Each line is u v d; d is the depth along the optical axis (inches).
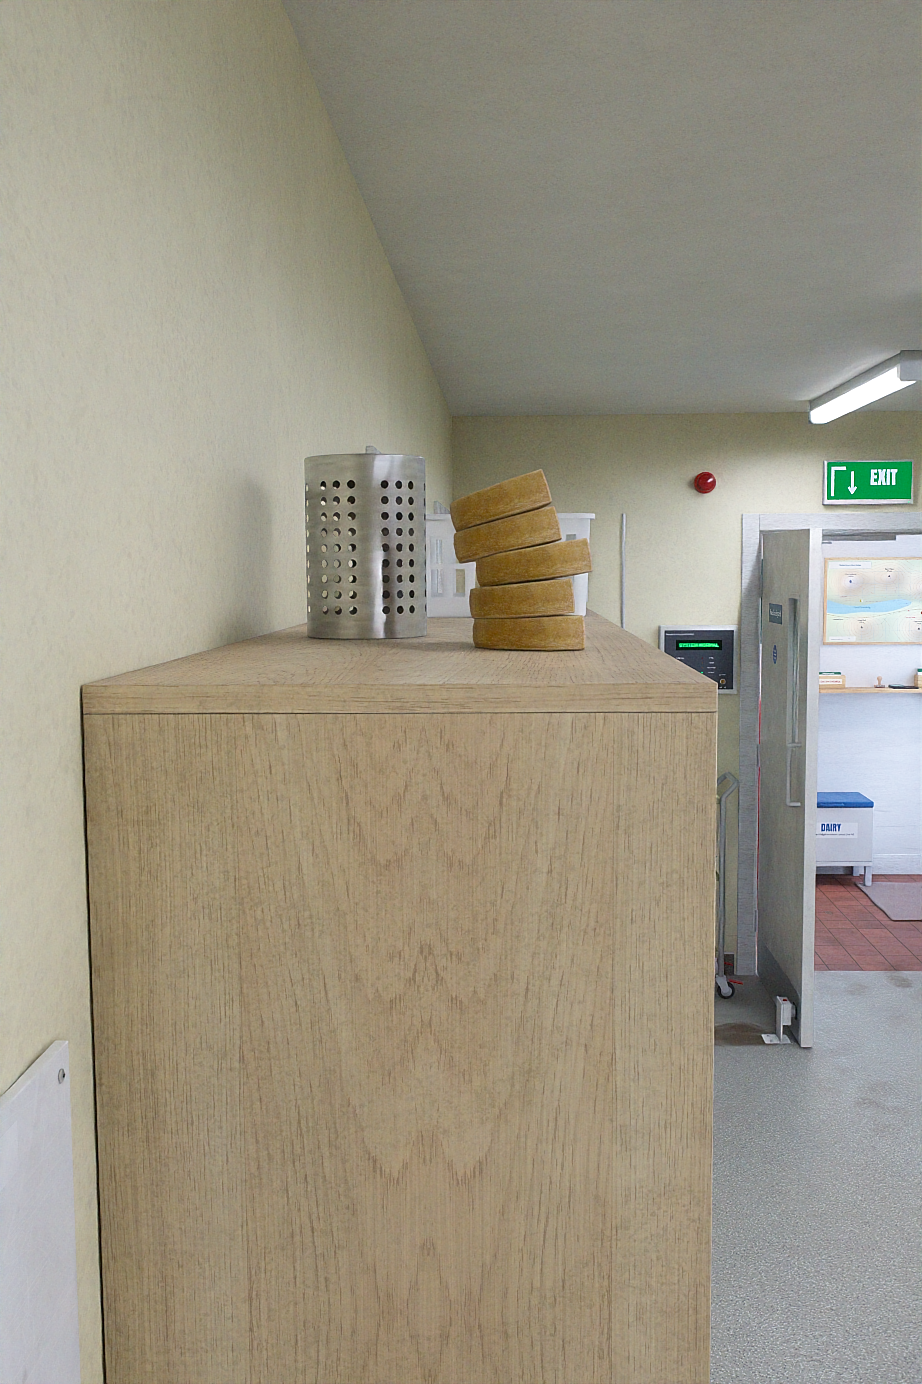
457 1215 31.78
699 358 161.71
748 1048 194.33
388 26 61.54
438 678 31.93
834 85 69.57
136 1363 32.47
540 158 81.69
